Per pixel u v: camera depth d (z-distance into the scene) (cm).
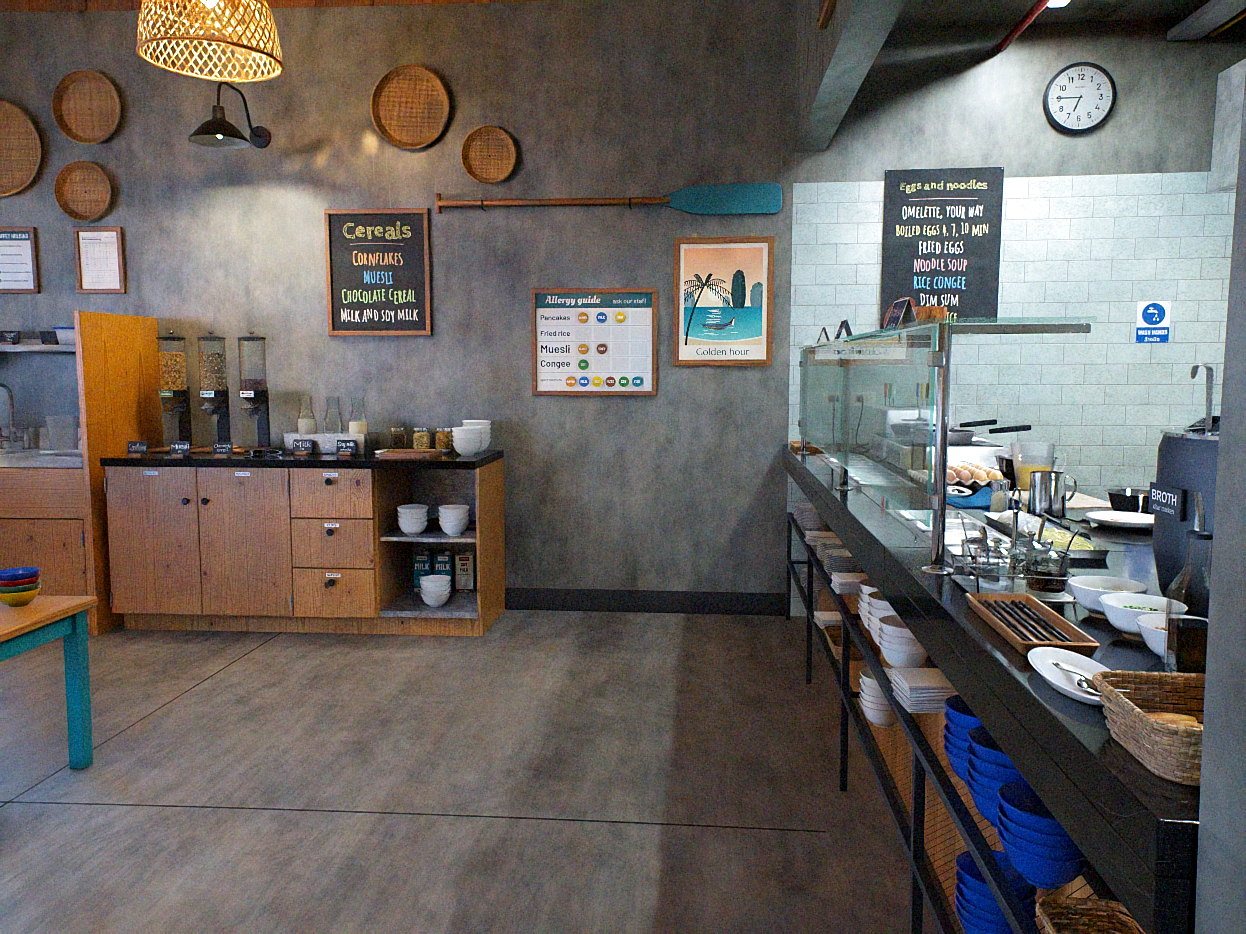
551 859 249.9
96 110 498.6
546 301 486.7
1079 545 196.0
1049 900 124.3
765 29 465.1
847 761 288.6
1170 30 444.6
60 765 311.8
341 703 365.5
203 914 226.8
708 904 229.3
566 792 288.7
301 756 316.4
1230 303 77.3
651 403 487.7
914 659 226.6
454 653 428.2
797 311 476.6
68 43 497.2
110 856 254.0
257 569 453.0
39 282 510.8
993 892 137.1
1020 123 458.7
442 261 490.5
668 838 260.8
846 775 289.0
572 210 481.9
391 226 490.3
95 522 457.6
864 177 467.5
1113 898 133.2
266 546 451.4
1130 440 468.2
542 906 228.5
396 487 476.1
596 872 243.5
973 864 164.8
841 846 256.9
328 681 391.1
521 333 490.4
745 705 362.3
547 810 277.1
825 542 358.4
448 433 485.9
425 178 487.1
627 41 471.5
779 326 478.1
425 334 493.0
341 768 306.7
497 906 228.6
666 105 472.7
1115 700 96.6
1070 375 467.7
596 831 264.7
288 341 502.0
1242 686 75.3
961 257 465.7
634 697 370.9
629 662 414.7
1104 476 470.9
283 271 498.6
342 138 489.1
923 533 219.9
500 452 488.7
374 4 481.1
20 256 509.9
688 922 222.0
